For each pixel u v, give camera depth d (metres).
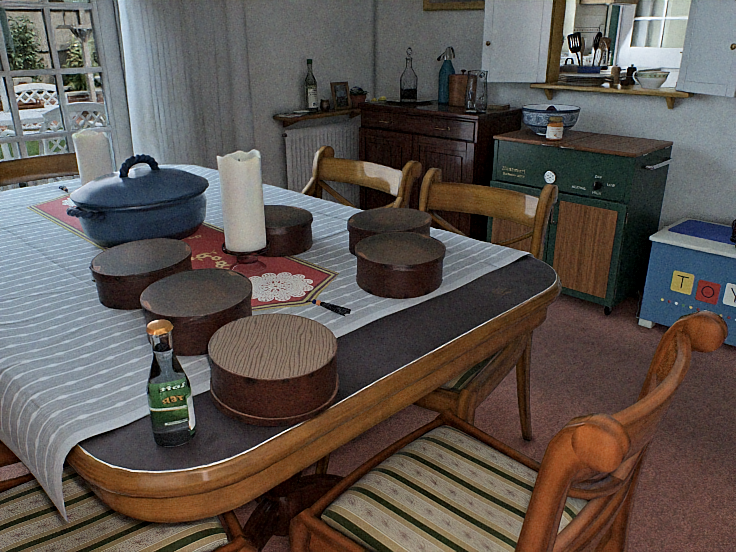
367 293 1.270
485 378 1.580
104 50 3.023
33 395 0.919
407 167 2.035
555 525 0.778
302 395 0.843
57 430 0.843
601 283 2.865
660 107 2.947
